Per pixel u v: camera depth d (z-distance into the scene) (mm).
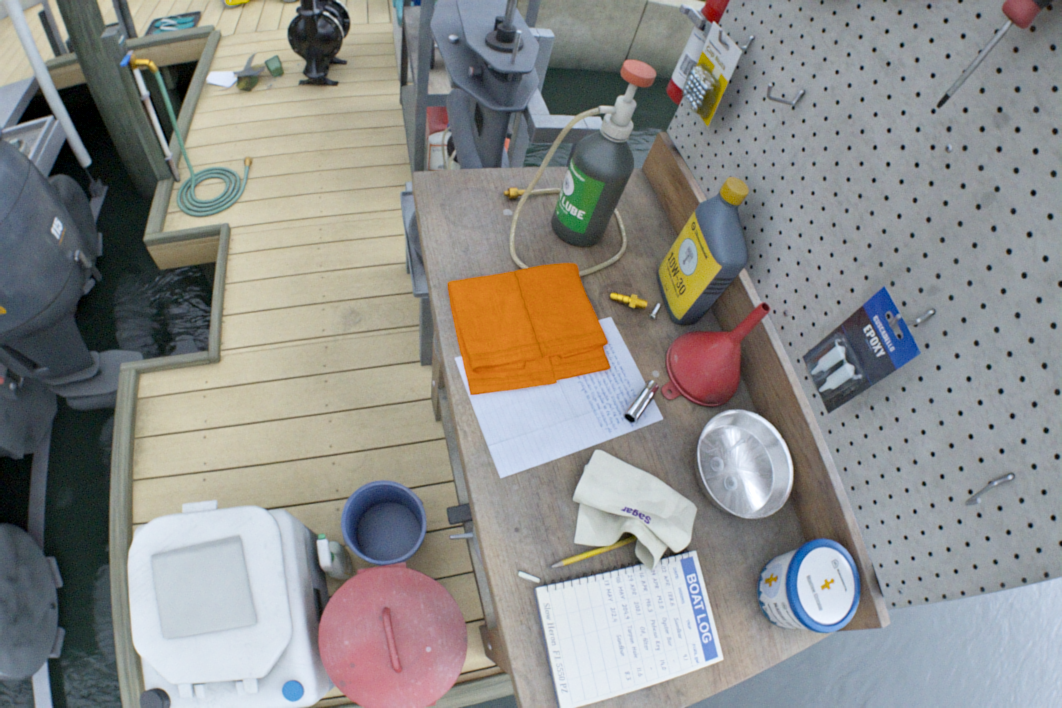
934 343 419
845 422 545
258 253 1672
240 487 1296
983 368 368
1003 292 341
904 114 403
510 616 516
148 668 742
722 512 624
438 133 1765
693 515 594
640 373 700
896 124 415
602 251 795
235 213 1734
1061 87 246
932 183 392
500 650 921
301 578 949
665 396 686
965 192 360
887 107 420
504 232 773
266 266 1654
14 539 1358
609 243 807
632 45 4262
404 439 1475
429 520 1377
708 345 661
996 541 354
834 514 572
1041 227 295
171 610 775
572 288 729
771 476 650
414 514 1368
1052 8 228
